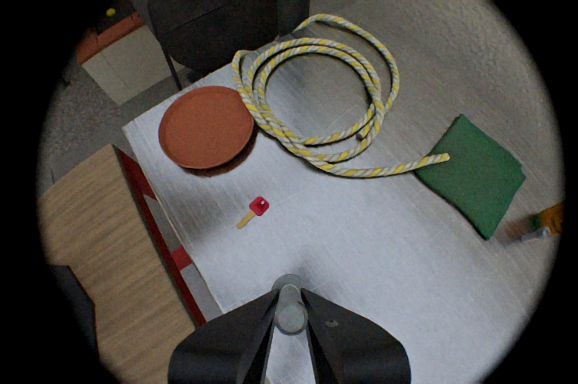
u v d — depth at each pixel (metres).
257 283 0.274
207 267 0.278
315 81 0.381
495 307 0.265
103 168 0.380
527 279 0.276
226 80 0.379
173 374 0.054
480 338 0.252
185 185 0.314
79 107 1.435
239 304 0.265
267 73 0.374
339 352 0.060
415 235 0.297
